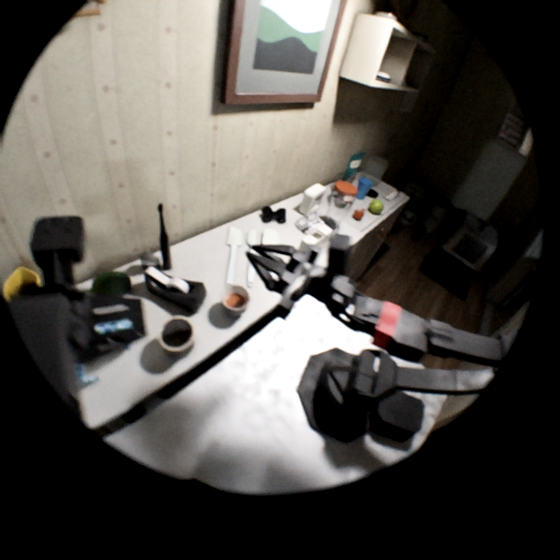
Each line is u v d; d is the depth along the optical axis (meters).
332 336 0.645
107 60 0.398
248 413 0.470
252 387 0.513
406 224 2.589
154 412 0.436
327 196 1.219
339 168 1.341
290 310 0.334
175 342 0.533
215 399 0.481
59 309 0.123
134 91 0.463
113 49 0.394
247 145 0.768
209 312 0.608
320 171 1.205
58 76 0.355
